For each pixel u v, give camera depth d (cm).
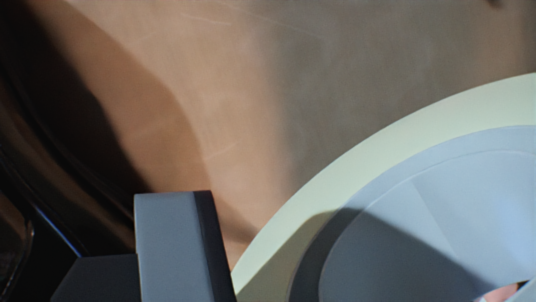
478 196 9.4
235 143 35.8
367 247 9.4
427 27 34.9
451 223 9.7
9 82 30.1
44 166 29.3
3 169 27.3
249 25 33.9
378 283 9.6
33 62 33.3
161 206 7.0
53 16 32.7
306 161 36.6
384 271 9.6
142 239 6.6
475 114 9.7
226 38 34.0
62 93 34.0
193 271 6.3
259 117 35.5
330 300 8.7
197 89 34.7
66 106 34.2
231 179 36.5
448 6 34.7
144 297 6.0
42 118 32.2
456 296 10.1
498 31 35.4
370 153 10.4
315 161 36.7
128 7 33.0
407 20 34.7
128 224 33.7
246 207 37.1
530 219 9.3
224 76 34.6
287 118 35.7
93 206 31.5
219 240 6.7
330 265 9.0
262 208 37.2
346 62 35.1
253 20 33.9
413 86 35.9
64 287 6.7
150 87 34.4
